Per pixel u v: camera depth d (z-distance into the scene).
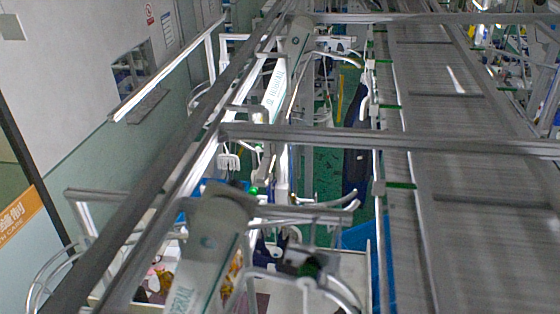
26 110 3.221
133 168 4.921
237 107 1.882
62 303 0.949
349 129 1.724
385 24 3.438
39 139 3.377
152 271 3.127
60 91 3.585
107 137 4.338
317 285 1.178
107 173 4.383
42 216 3.510
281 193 2.140
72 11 3.673
